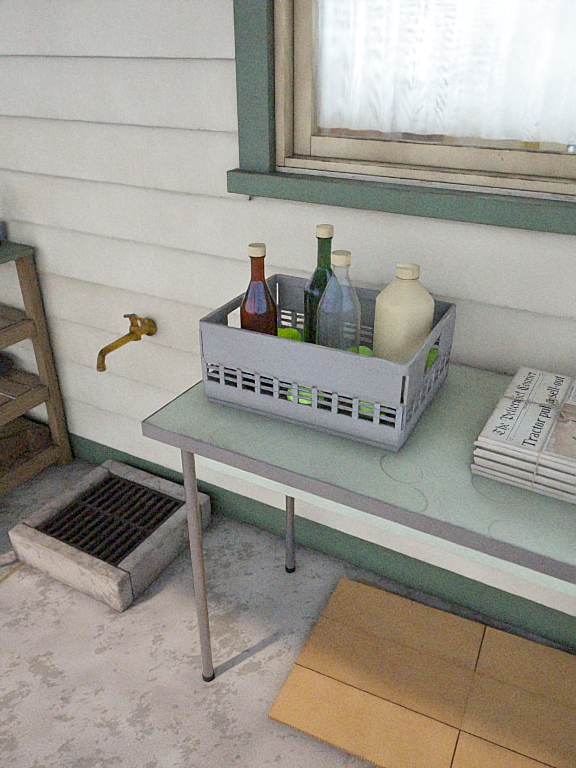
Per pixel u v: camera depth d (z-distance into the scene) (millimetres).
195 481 1262
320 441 1119
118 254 1815
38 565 1840
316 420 1129
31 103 1729
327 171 1413
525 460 985
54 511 1929
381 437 1080
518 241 1267
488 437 998
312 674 1525
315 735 1392
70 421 2265
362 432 1094
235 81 1418
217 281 1677
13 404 2046
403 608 1701
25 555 1854
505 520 936
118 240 1797
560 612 1587
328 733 1396
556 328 1301
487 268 1314
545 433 1007
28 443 2227
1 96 1774
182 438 1137
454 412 1204
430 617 1674
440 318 1255
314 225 1472
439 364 1200
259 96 1386
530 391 1126
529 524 928
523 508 959
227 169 1518
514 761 1342
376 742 1378
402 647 1592
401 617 1674
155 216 1687
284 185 1418
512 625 1679
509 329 1348
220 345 1157
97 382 2105
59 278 1986
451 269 1351
